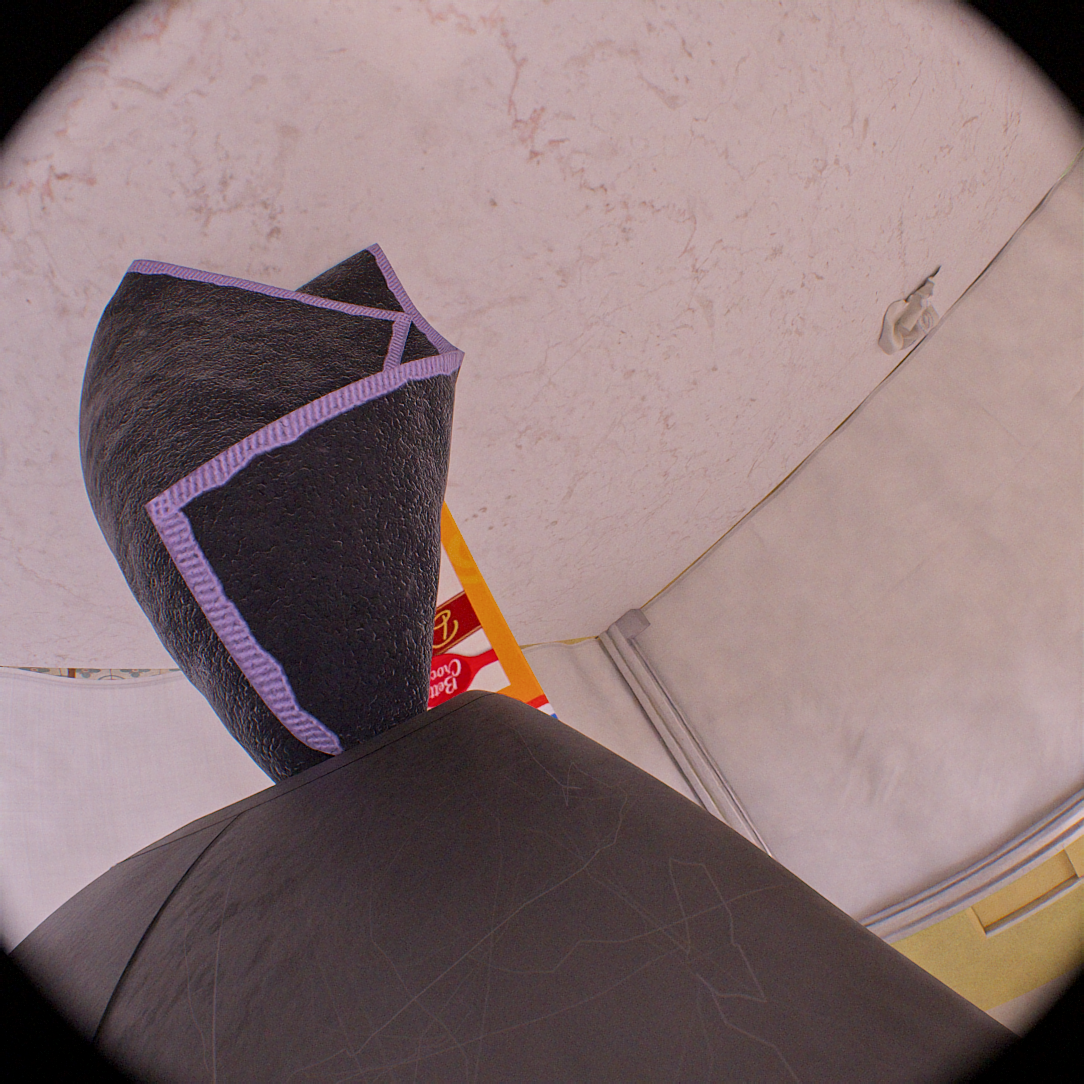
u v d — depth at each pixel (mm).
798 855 527
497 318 196
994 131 193
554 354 232
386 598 72
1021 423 400
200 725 246
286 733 60
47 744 156
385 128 106
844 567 565
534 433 276
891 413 521
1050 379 365
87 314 93
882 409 530
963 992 608
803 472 610
